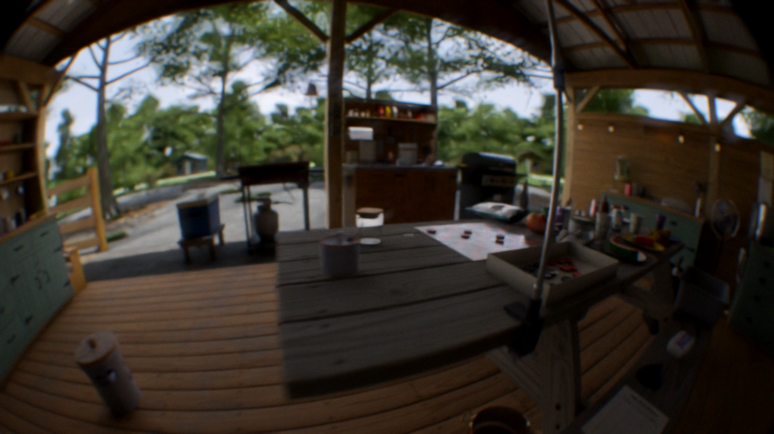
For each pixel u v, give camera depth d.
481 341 0.402
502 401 1.085
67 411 0.544
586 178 3.280
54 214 1.201
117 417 0.708
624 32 1.664
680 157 1.747
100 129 4.495
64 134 22.239
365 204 3.074
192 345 1.364
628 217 2.373
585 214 3.125
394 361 0.358
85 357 0.628
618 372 1.093
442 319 0.456
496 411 0.944
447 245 0.827
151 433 0.721
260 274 2.395
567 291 0.500
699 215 1.450
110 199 5.410
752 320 0.665
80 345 0.676
